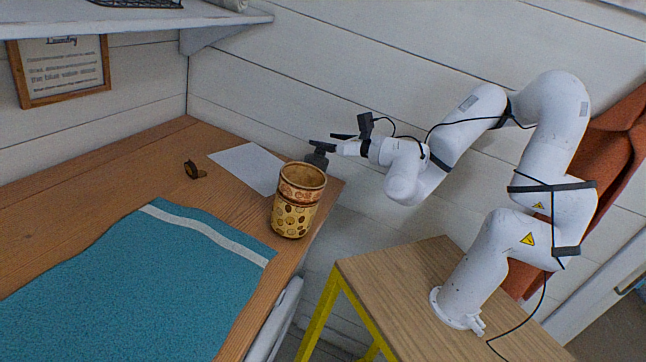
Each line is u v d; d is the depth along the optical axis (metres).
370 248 1.341
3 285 0.597
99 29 0.526
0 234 0.677
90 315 0.591
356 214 1.287
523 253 0.673
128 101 1.032
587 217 0.645
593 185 0.650
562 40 0.845
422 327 0.777
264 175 1.115
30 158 0.820
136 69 1.012
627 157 0.820
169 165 1.018
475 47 0.911
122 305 0.623
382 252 0.957
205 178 1.014
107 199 0.835
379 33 0.971
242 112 1.240
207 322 0.641
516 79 0.915
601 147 0.876
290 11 1.023
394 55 0.986
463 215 1.149
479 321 0.799
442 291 0.829
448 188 1.120
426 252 1.014
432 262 0.983
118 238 0.741
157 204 0.859
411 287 0.874
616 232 1.014
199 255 0.766
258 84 1.167
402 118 1.063
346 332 1.620
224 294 0.701
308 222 0.875
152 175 0.958
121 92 0.994
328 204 1.082
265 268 0.794
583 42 0.834
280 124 1.212
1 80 0.697
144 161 1.000
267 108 1.199
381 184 1.195
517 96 0.773
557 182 0.652
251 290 0.725
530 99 0.676
